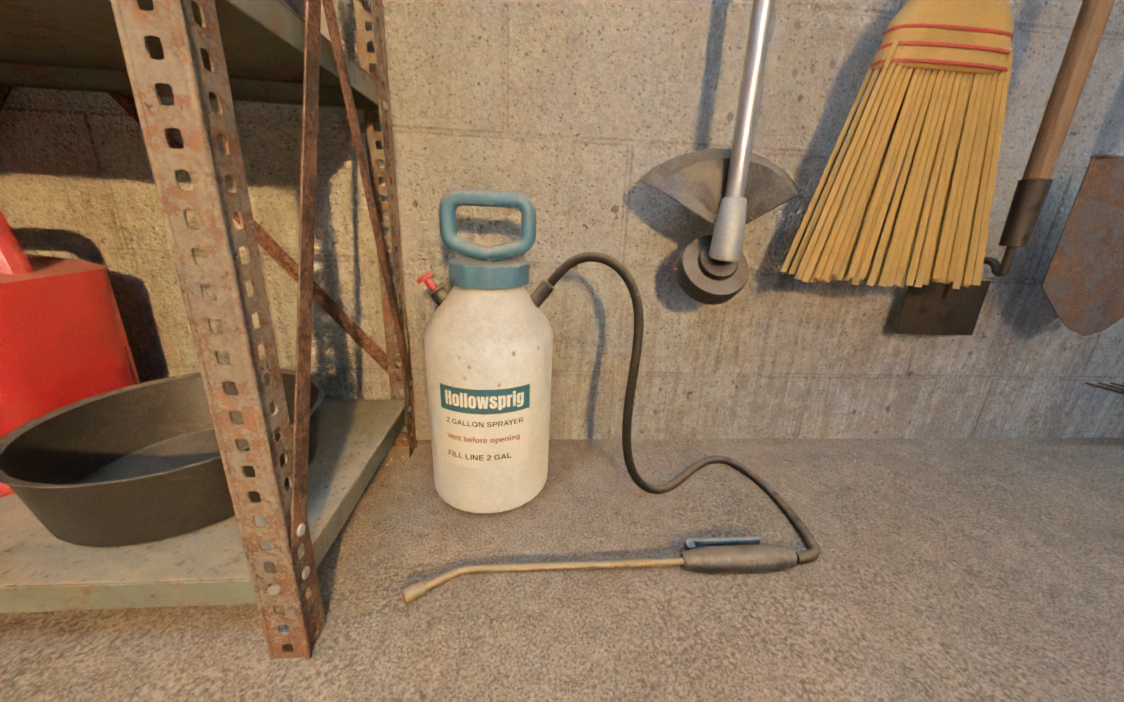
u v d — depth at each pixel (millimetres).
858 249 633
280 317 715
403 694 384
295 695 380
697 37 636
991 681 418
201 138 268
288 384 624
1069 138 727
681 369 805
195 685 384
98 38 454
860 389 850
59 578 373
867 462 797
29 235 647
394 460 738
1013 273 798
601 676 407
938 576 542
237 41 445
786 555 529
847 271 661
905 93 588
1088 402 905
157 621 440
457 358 530
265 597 386
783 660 429
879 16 648
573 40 624
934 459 818
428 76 624
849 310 794
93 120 608
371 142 620
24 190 628
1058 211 767
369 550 543
